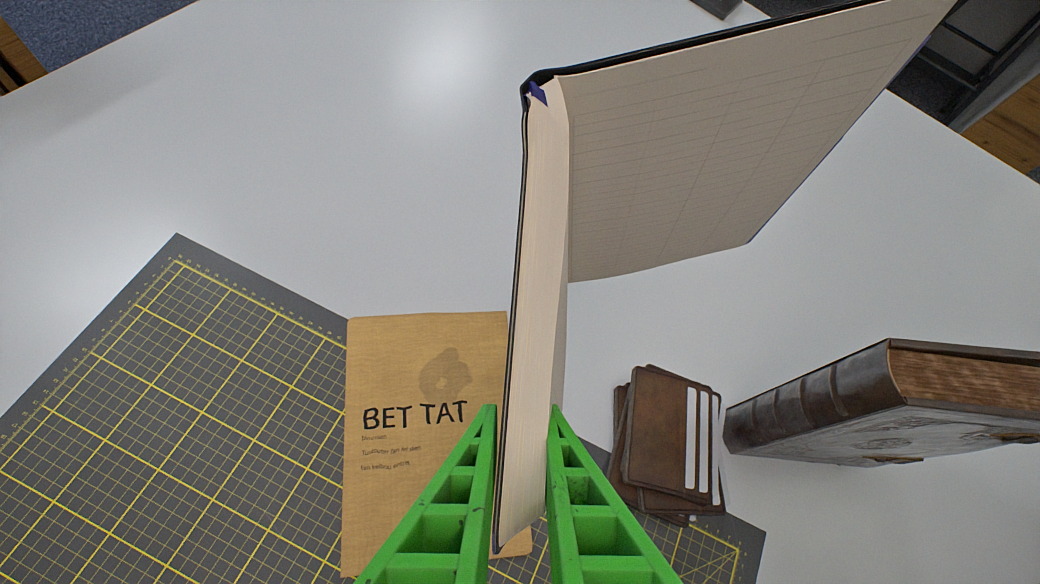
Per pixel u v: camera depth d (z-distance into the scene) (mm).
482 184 569
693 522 444
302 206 528
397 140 579
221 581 383
